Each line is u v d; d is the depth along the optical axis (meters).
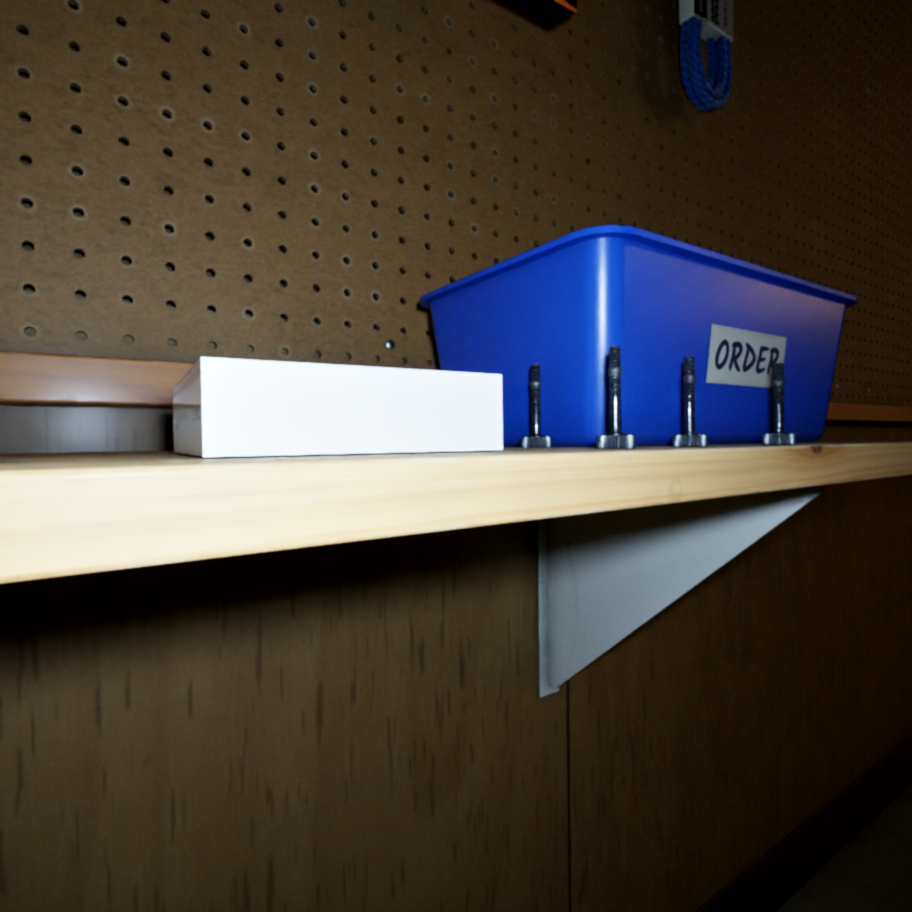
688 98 0.710
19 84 0.335
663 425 0.325
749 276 0.356
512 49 0.548
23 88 0.337
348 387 0.195
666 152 0.686
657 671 0.722
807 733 0.953
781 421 0.326
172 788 0.407
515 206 0.552
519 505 0.182
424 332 0.494
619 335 0.296
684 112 0.706
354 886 0.487
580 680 0.643
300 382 0.186
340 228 0.450
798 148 0.871
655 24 0.672
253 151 0.412
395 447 0.204
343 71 0.450
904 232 1.115
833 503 1.002
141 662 0.395
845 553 1.031
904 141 1.112
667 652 0.734
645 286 0.302
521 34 0.555
